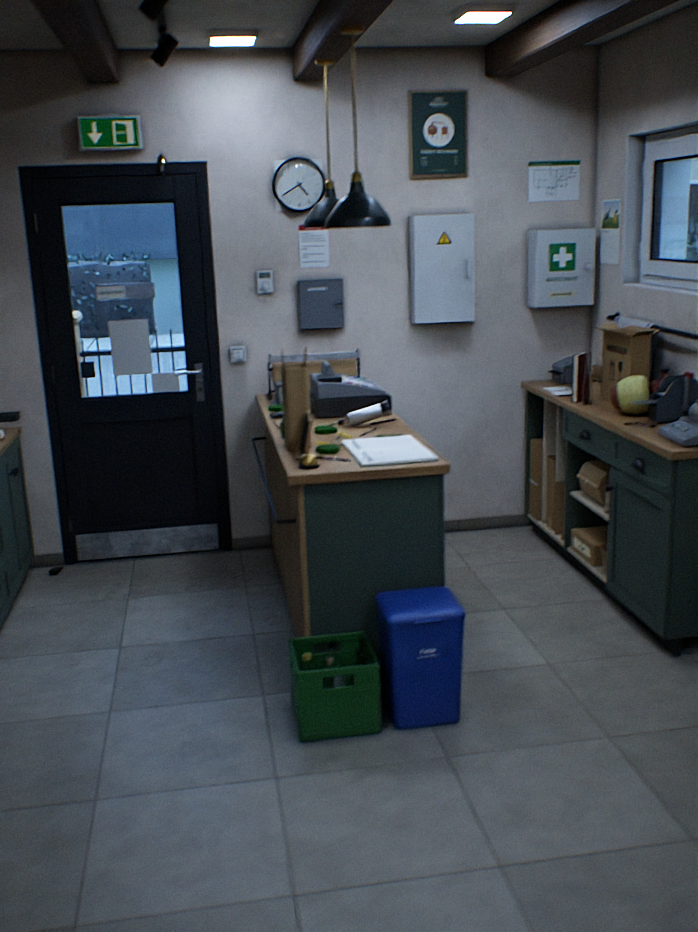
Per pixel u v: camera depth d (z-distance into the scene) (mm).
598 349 5486
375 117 5091
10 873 2822
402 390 5481
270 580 5063
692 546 3906
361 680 3447
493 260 5382
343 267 5256
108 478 5347
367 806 3083
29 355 5101
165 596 4894
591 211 5405
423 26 4512
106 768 3354
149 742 3513
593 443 4578
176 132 4949
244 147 5021
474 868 2773
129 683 3974
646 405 4400
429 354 5455
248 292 5206
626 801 3061
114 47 4643
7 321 5041
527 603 4645
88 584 5097
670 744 3379
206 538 5506
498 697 3750
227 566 5292
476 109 5165
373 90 5056
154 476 5386
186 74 4889
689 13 4253
